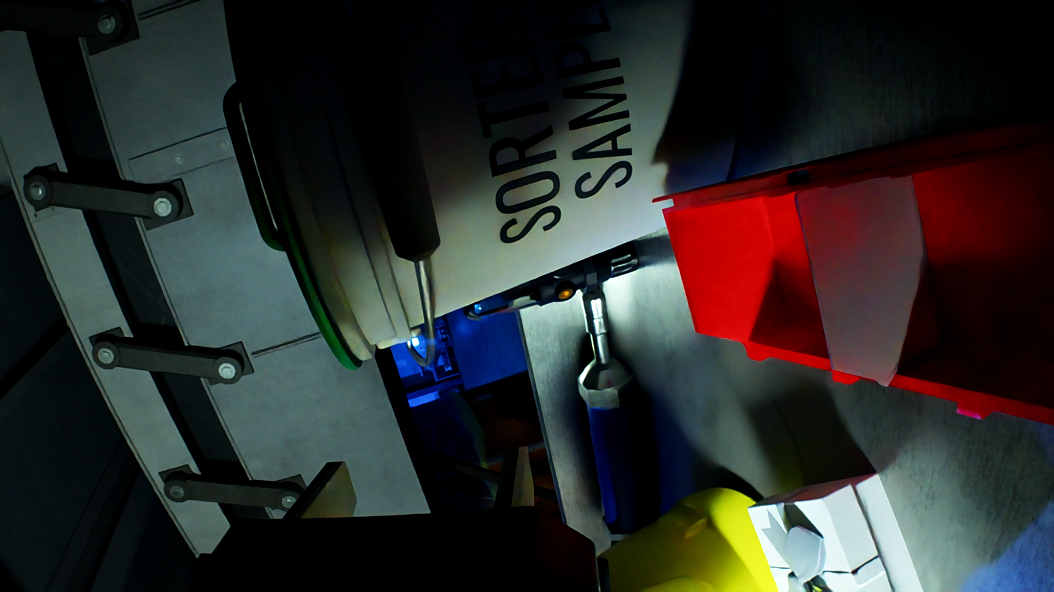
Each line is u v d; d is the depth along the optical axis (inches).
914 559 9.96
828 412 11.93
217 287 53.05
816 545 10.53
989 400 6.45
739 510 16.28
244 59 8.42
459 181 10.30
